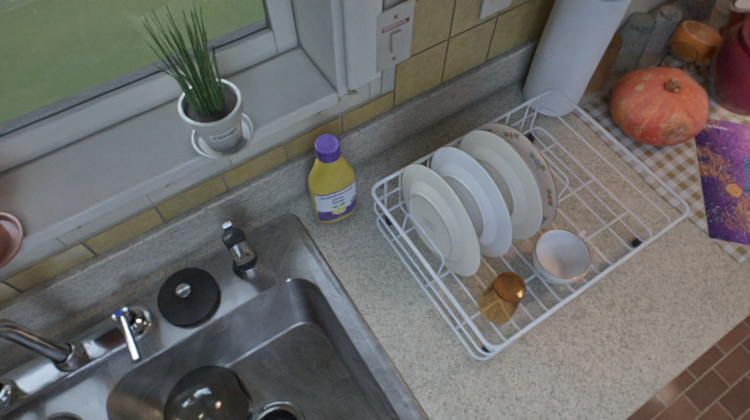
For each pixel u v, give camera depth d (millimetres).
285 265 855
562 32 870
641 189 942
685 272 855
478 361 776
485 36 901
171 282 823
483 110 1040
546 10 952
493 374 767
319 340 981
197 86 633
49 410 734
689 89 938
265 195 865
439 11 774
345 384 938
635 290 838
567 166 968
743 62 930
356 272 852
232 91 697
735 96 973
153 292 828
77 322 804
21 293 725
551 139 1002
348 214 897
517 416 736
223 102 683
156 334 793
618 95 969
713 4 1146
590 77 959
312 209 915
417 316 813
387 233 891
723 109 1037
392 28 735
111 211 713
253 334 921
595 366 774
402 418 731
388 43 756
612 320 811
